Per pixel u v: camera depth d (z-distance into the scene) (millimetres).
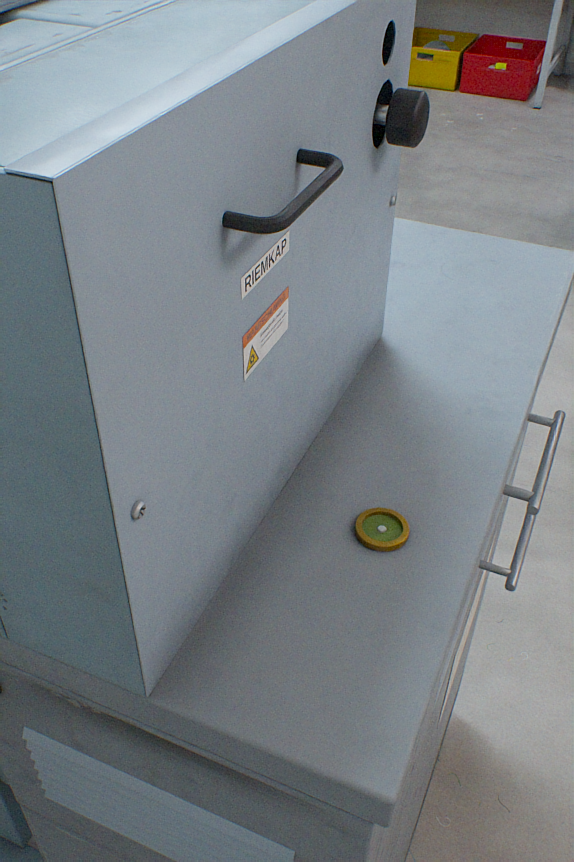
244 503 576
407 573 590
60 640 510
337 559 600
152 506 438
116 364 364
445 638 546
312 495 652
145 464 417
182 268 397
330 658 533
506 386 769
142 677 495
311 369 639
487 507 643
